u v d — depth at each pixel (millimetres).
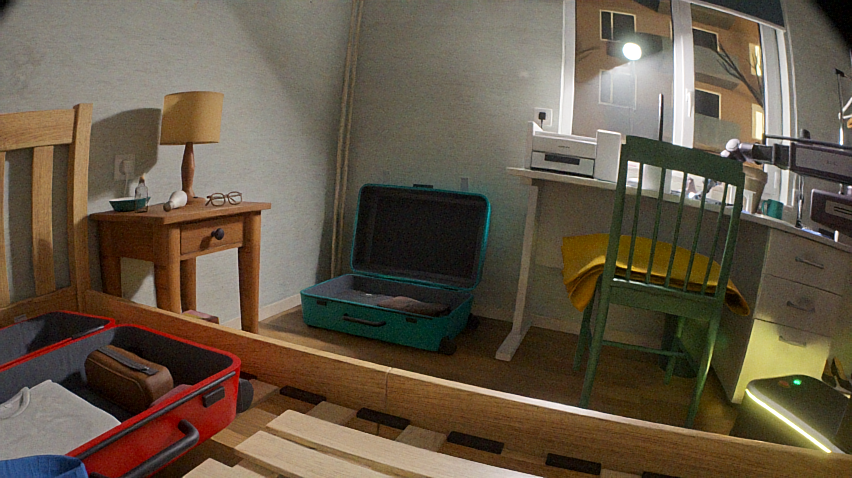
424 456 696
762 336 1393
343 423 805
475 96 2131
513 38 1968
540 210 2010
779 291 1326
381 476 640
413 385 806
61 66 885
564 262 1543
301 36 1872
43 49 796
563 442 731
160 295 1124
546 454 748
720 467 634
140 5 1047
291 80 1915
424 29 2109
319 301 1979
